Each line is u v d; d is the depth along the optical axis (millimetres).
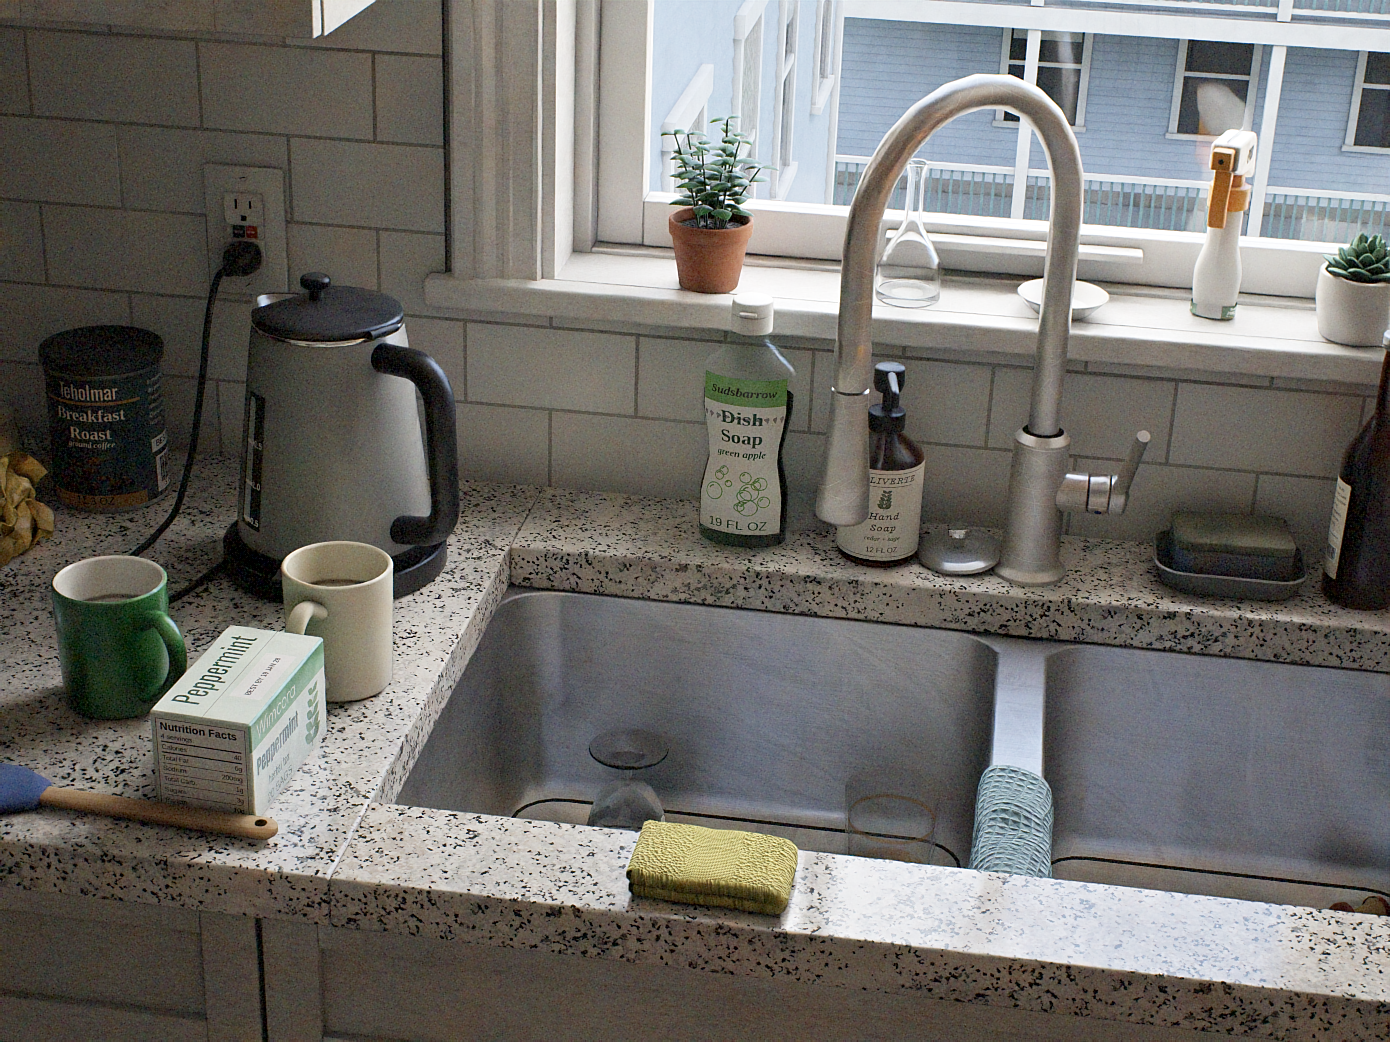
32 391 2030
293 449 1725
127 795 1499
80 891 1452
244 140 1900
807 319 1866
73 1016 1542
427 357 1694
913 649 1858
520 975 1479
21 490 1838
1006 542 1844
